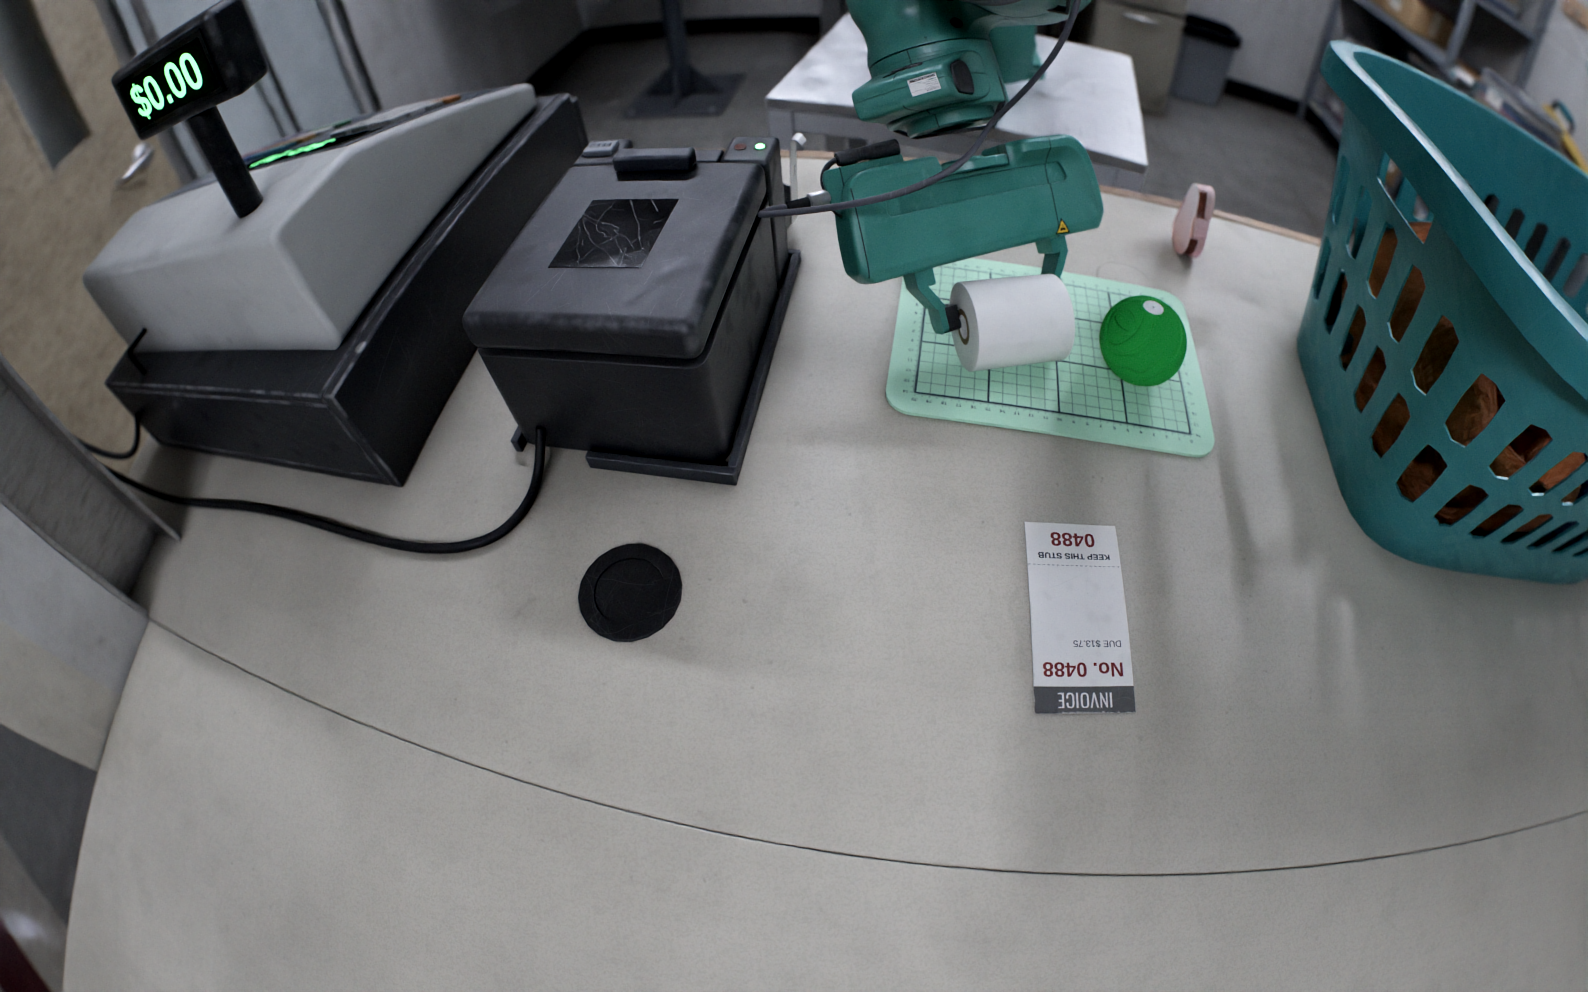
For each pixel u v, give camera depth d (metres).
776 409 0.474
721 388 0.405
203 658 0.380
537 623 0.395
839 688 0.368
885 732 0.353
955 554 0.409
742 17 3.050
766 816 0.332
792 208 0.421
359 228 0.381
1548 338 0.173
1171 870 0.297
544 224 0.403
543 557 0.420
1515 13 1.135
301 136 0.477
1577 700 0.289
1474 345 0.238
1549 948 0.192
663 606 0.397
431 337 0.463
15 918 0.764
